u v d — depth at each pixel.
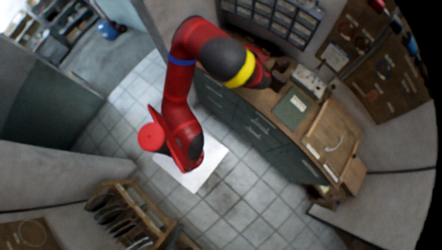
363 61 0.329
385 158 0.427
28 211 0.801
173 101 0.603
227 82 0.317
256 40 0.925
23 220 0.682
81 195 1.353
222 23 1.012
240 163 1.662
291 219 1.373
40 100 1.433
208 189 1.707
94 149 2.222
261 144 1.327
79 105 1.995
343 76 0.528
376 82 0.303
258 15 0.617
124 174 1.806
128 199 1.389
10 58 0.809
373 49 0.217
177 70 0.459
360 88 0.445
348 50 0.375
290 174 1.242
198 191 1.732
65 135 2.137
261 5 0.538
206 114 1.858
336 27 0.345
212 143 0.962
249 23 0.865
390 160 0.372
